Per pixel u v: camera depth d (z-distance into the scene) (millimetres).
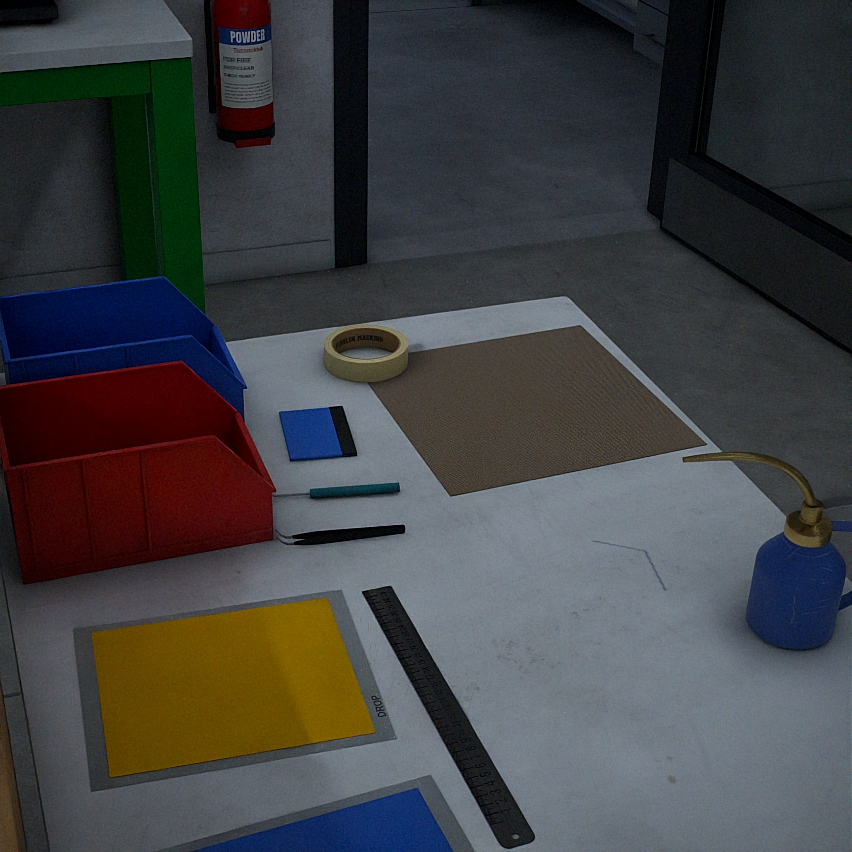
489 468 1469
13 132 3539
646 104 5396
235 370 1520
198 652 1206
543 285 3972
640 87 5580
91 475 1249
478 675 1192
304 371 1640
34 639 1216
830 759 1114
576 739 1128
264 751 1106
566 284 3981
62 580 1289
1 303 1507
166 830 1034
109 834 1029
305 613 1255
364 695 1167
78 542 1279
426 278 3992
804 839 1041
